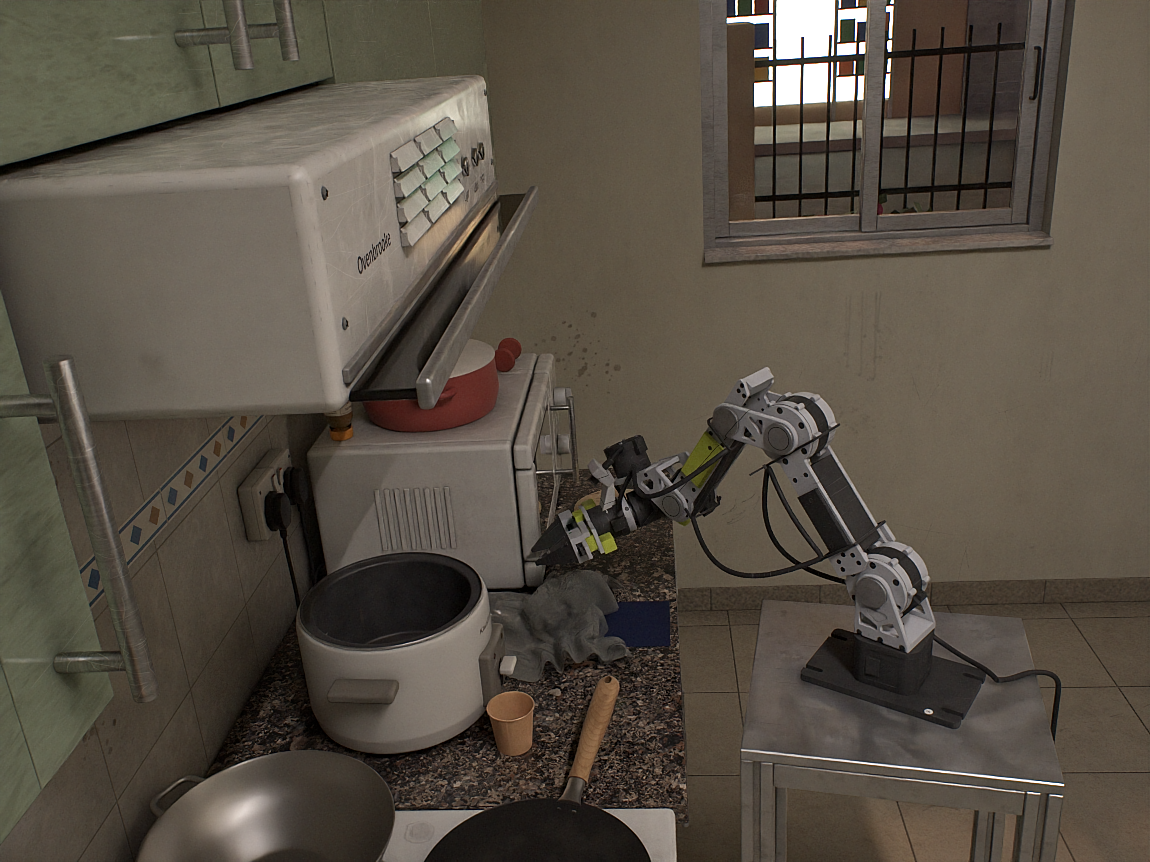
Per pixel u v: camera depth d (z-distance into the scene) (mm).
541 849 1186
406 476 1651
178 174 451
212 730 1398
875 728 1322
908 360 2923
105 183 452
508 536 1680
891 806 2444
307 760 1250
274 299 465
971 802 1252
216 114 718
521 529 1677
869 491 3082
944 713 1324
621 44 2656
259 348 475
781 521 3137
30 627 474
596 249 2859
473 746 1383
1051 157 2740
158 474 1275
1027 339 2880
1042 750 1266
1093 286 2814
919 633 1356
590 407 3036
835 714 1352
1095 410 2945
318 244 460
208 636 1396
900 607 1334
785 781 1306
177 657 1307
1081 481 3028
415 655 1302
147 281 466
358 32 1050
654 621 1627
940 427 2992
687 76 2675
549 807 1240
